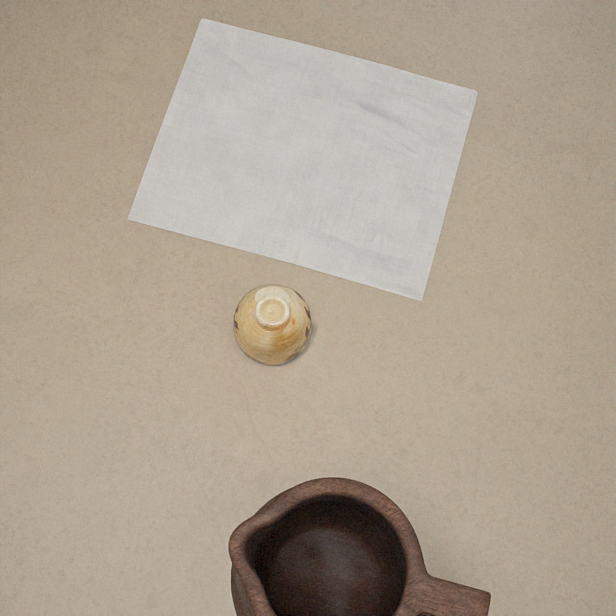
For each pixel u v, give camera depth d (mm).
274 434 801
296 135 879
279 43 905
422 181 869
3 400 803
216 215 854
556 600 769
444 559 775
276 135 878
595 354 828
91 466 789
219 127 879
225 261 843
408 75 899
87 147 871
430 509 786
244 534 601
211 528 777
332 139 878
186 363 816
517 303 839
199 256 844
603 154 883
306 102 888
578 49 913
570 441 806
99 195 858
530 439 805
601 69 908
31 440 794
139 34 905
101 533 774
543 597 769
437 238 853
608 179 876
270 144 875
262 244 847
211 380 812
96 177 863
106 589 762
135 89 889
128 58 898
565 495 793
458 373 820
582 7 927
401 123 885
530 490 793
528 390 817
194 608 759
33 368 811
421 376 818
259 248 846
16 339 818
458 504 788
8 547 769
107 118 880
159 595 762
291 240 849
